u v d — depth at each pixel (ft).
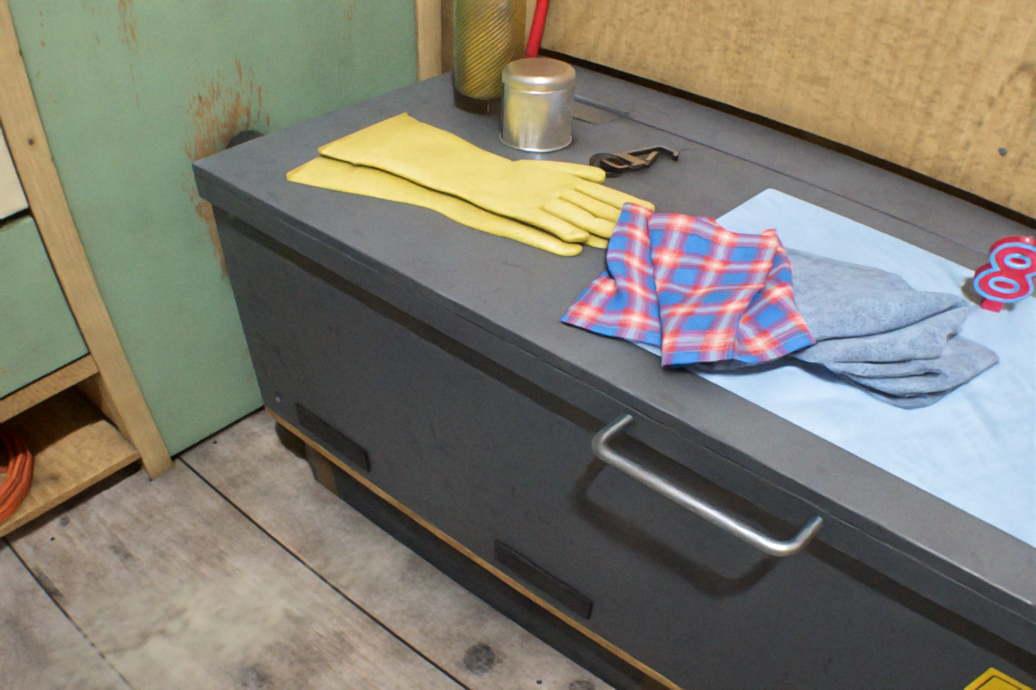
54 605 3.303
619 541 2.269
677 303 1.977
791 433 1.727
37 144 2.594
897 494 1.598
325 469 3.757
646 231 2.227
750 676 2.241
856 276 2.144
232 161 2.590
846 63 2.553
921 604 1.635
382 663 3.210
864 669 1.884
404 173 2.452
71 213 2.865
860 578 1.718
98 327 3.211
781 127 2.929
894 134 2.591
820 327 1.835
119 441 3.763
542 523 2.493
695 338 1.831
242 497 3.849
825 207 2.458
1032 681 1.530
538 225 2.241
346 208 2.369
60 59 2.493
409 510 3.112
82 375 3.271
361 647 3.263
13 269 2.765
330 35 3.264
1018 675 1.549
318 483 3.937
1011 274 1.978
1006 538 1.506
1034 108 2.224
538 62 2.571
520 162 2.497
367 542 3.682
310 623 3.339
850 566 1.718
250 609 3.374
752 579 1.974
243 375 4.016
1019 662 1.528
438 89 3.049
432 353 2.338
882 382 1.764
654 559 2.207
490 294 2.069
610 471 2.103
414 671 3.188
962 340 1.944
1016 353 1.946
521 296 2.066
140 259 3.213
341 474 3.657
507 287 2.093
